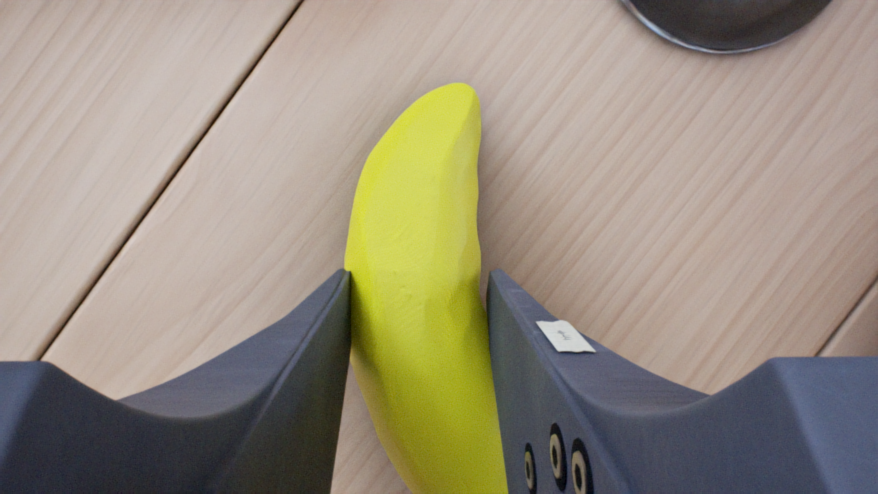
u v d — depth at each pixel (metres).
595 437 0.071
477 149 0.151
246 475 0.070
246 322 0.166
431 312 0.138
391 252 0.139
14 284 0.159
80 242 0.159
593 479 0.070
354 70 0.161
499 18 0.163
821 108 0.174
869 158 0.177
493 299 0.140
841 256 0.180
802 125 0.174
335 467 0.173
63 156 0.157
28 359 0.162
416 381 0.137
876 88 0.175
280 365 0.088
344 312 0.134
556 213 0.170
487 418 0.140
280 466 0.085
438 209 0.140
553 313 0.174
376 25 0.160
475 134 0.150
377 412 0.143
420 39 0.162
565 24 0.165
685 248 0.175
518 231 0.170
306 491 0.104
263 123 0.160
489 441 0.140
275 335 0.100
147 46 0.155
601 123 0.169
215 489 0.060
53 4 0.152
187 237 0.162
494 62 0.164
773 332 0.181
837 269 0.180
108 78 0.155
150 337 0.164
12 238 0.158
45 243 0.159
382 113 0.163
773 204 0.176
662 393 0.077
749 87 0.171
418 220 0.140
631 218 0.173
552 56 0.165
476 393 0.140
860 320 0.183
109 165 0.158
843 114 0.175
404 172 0.142
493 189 0.168
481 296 0.171
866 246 0.180
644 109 0.169
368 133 0.163
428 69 0.163
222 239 0.163
